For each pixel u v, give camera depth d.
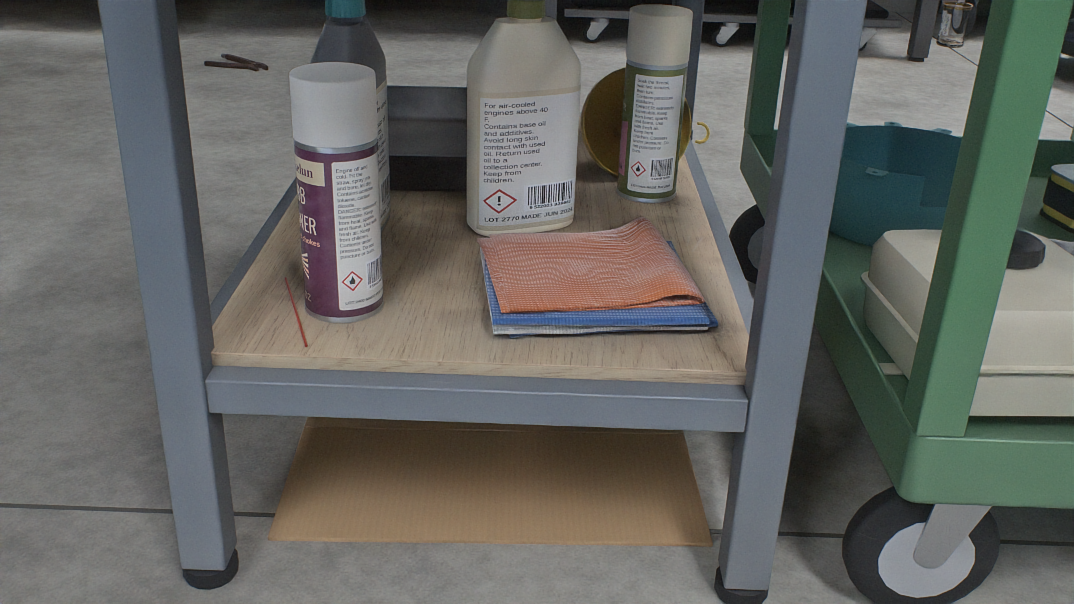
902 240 0.945
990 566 0.854
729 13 2.792
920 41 2.731
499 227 1.026
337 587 0.884
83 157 1.847
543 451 1.068
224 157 1.874
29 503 0.971
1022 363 0.817
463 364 0.810
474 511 0.976
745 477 0.821
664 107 1.090
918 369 0.742
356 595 0.876
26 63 2.425
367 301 0.861
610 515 0.977
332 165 0.800
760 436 0.804
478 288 0.928
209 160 1.856
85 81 2.302
